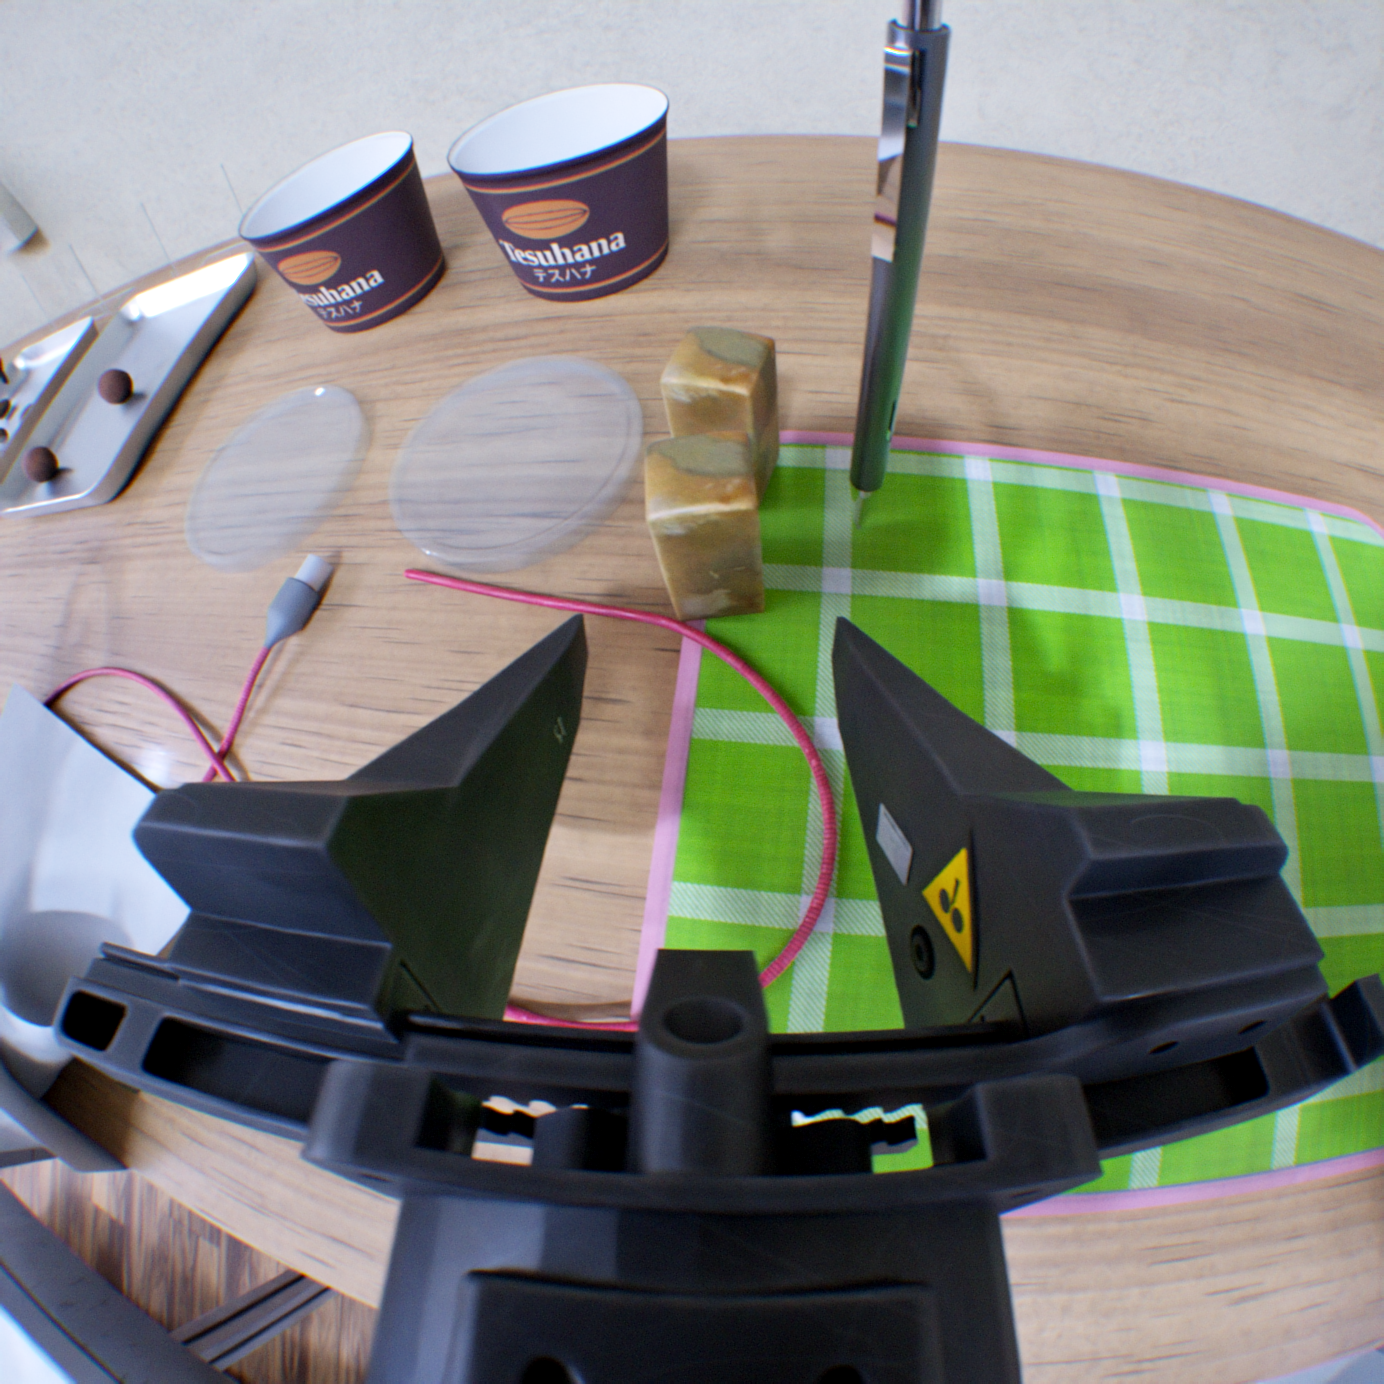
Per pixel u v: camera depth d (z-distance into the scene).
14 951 0.156
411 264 0.251
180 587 0.225
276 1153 0.141
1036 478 0.185
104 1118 0.147
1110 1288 0.104
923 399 0.207
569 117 0.226
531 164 0.239
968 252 0.238
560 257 0.224
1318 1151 0.102
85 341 0.333
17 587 0.255
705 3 0.232
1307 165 0.214
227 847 0.052
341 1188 0.137
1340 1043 0.050
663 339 0.233
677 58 0.264
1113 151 0.260
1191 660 0.157
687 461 0.139
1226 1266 0.099
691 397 0.155
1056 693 0.159
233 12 0.212
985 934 0.068
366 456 0.233
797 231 0.254
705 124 0.302
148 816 0.051
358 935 0.060
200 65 0.239
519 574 0.200
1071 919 0.050
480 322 0.256
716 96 0.285
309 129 0.298
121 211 0.331
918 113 0.071
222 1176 0.139
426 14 0.236
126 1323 0.132
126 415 0.289
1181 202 0.249
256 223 0.227
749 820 0.159
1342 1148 0.100
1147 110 0.229
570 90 0.215
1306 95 0.179
